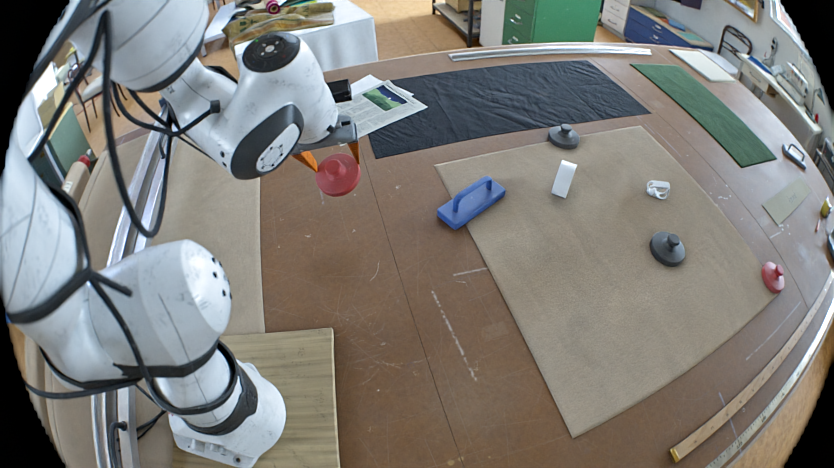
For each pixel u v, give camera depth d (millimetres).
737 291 679
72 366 205
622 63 1374
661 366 595
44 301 142
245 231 820
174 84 357
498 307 693
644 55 1462
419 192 884
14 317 110
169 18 192
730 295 675
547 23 2414
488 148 984
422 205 858
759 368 555
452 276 738
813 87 1594
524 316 678
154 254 281
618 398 567
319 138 534
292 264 762
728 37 2624
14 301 109
